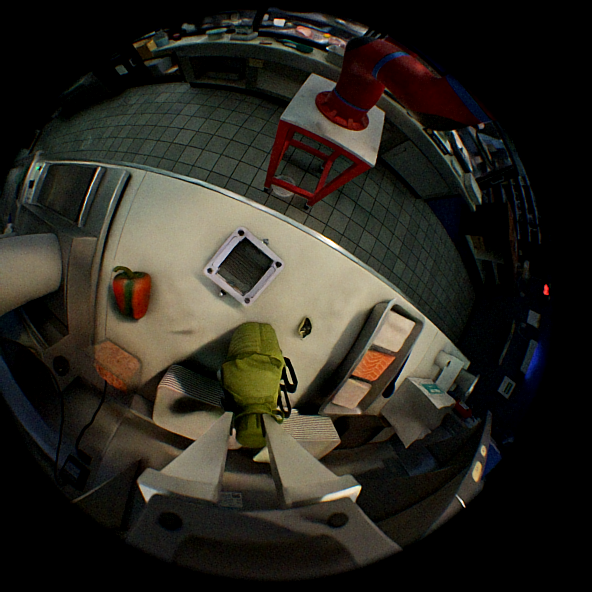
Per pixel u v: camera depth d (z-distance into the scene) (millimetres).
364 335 347
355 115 302
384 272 1316
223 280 295
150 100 647
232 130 909
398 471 333
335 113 321
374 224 1201
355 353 348
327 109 326
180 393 271
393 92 111
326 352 375
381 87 149
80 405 204
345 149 392
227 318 330
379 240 1239
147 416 318
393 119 510
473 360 1392
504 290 1001
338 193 1116
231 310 327
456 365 507
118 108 564
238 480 273
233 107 836
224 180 1022
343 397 360
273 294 327
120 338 316
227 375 191
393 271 1324
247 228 292
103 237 239
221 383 197
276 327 345
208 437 77
